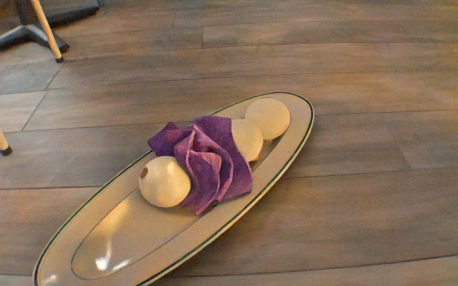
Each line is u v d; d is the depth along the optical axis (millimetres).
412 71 869
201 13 1247
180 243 477
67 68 972
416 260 465
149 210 552
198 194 537
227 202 531
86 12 1285
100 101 823
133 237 513
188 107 783
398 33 1058
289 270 469
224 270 475
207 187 521
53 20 1200
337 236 507
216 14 1231
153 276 433
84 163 656
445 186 566
